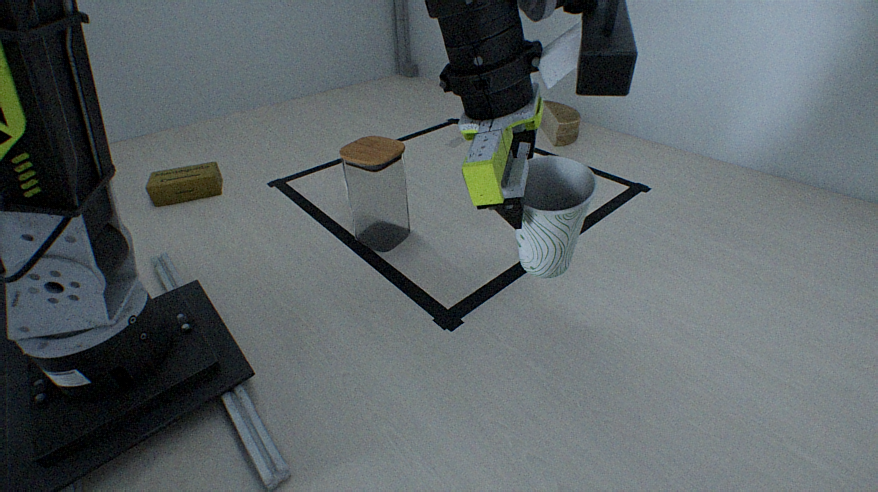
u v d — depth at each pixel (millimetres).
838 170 676
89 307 321
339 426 378
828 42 625
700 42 747
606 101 925
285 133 982
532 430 370
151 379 377
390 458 353
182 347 406
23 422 361
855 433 360
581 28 272
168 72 978
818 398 388
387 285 533
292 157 868
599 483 332
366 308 500
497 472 341
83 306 319
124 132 971
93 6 845
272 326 480
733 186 717
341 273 555
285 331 474
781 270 536
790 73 672
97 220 316
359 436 370
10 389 389
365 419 383
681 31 763
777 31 663
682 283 521
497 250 587
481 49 277
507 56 282
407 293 519
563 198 413
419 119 1035
